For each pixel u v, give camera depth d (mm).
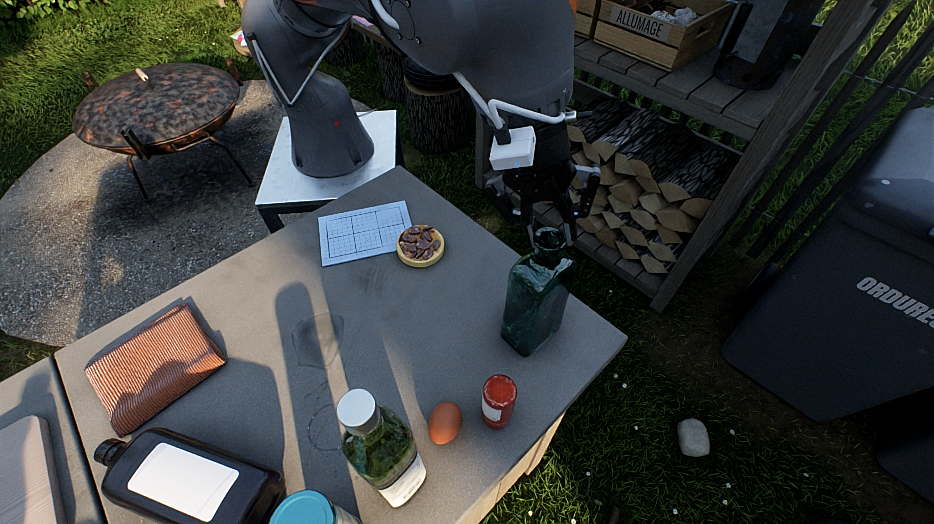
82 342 672
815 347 1217
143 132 1723
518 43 328
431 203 873
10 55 3172
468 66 351
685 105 1172
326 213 856
